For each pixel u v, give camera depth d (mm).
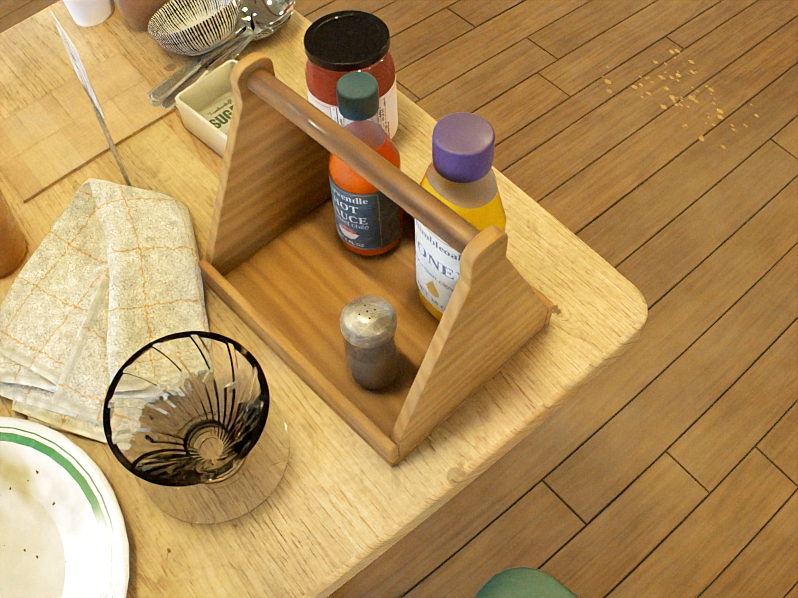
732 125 1791
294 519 584
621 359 1484
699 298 1548
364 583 1282
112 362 612
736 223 1643
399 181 500
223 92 806
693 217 1653
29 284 652
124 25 891
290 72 833
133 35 880
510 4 2033
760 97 1842
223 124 782
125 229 651
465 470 602
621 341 656
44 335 624
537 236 712
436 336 517
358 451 612
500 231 471
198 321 658
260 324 634
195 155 776
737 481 1348
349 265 692
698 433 1400
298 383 643
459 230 479
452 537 1319
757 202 1671
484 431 617
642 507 1333
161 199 684
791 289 1553
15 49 881
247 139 601
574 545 1304
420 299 660
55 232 669
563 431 1413
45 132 798
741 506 1324
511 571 840
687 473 1361
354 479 600
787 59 1917
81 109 813
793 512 1312
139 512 588
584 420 1422
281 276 688
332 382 634
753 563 1269
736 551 1282
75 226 675
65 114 810
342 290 679
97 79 837
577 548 1301
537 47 1940
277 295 678
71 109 814
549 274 691
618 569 1278
